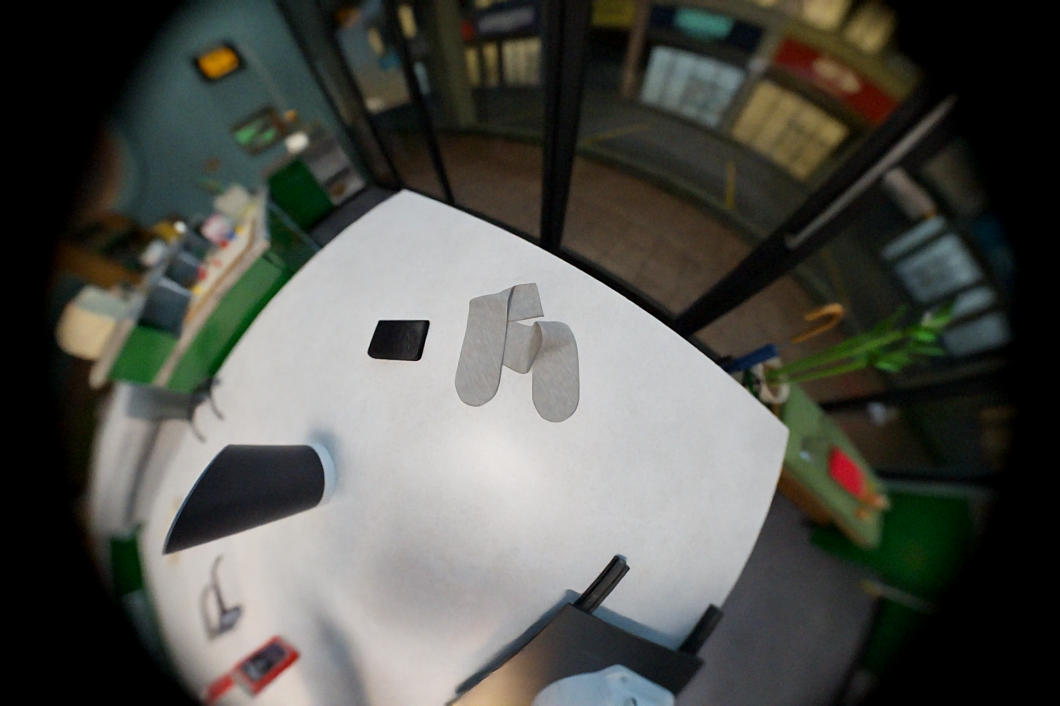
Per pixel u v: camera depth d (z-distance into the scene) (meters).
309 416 0.255
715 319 0.756
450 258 0.383
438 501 0.221
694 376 0.287
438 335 0.316
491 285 0.354
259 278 0.332
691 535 0.192
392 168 1.481
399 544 0.192
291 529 0.172
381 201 1.813
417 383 0.285
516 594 0.171
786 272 0.406
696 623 0.128
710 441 0.245
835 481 0.355
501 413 0.270
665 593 0.159
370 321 0.329
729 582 0.149
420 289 0.354
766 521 0.636
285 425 0.244
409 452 0.246
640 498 0.221
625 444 0.251
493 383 0.283
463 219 0.437
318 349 0.306
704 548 0.181
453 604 0.160
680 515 0.206
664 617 0.142
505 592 0.172
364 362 0.297
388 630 0.129
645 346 0.308
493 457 0.247
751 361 0.448
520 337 0.310
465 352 0.301
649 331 0.318
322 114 1.088
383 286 0.361
